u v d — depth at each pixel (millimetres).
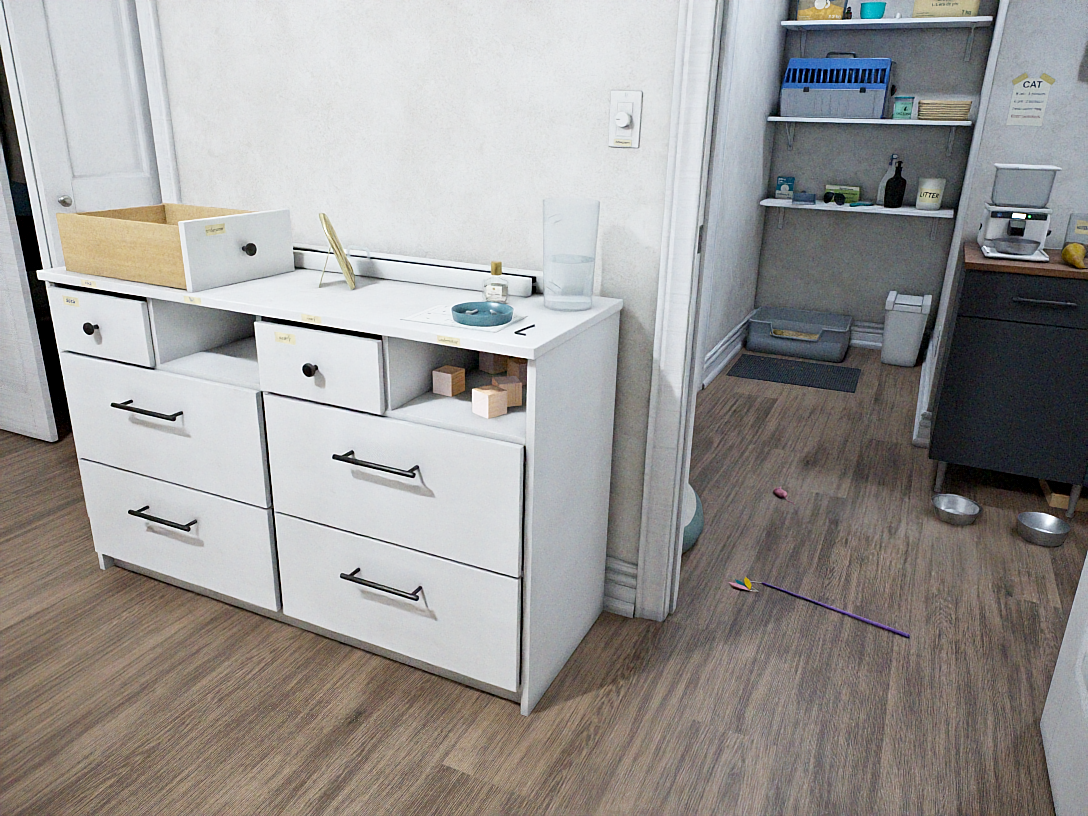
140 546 2125
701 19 1630
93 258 1919
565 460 1705
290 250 2030
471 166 1949
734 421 3460
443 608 1740
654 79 1712
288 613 1957
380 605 1817
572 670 1903
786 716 1779
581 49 1758
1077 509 2753
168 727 1702
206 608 2098
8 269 2840
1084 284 2463
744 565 2363
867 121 3975
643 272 1846
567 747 1675
